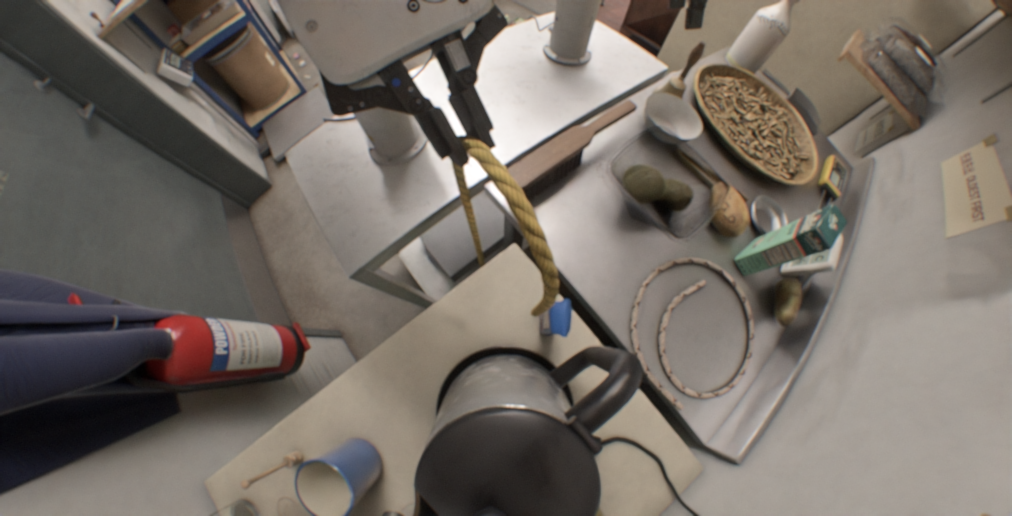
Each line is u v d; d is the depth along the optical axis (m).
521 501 0.128
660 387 0.362
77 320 0.172
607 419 0.160
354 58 0.101
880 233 0.324
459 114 0.159
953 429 0.086
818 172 0.508
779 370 0.336
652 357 0.383
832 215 0.267
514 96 0.530
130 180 0.578
